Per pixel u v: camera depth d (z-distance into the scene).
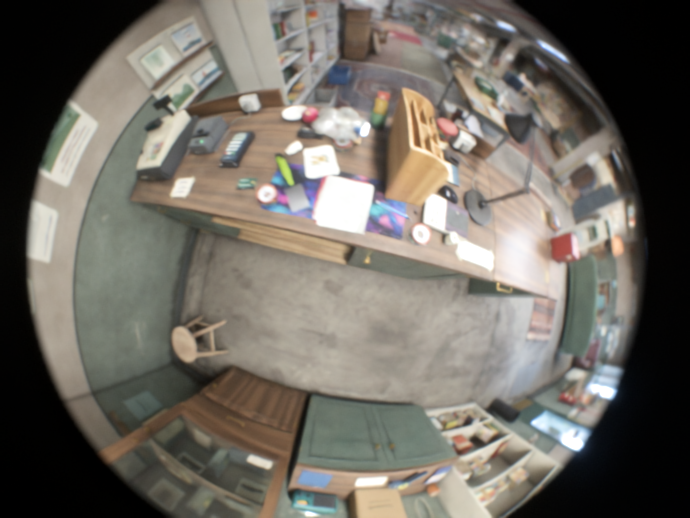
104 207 0.412
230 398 0.848
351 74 1.975
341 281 1.460
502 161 1.738
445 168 0.362
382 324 1.404
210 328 1.183
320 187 0.593
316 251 1.386
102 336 0.379
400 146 0.430
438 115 1.822
